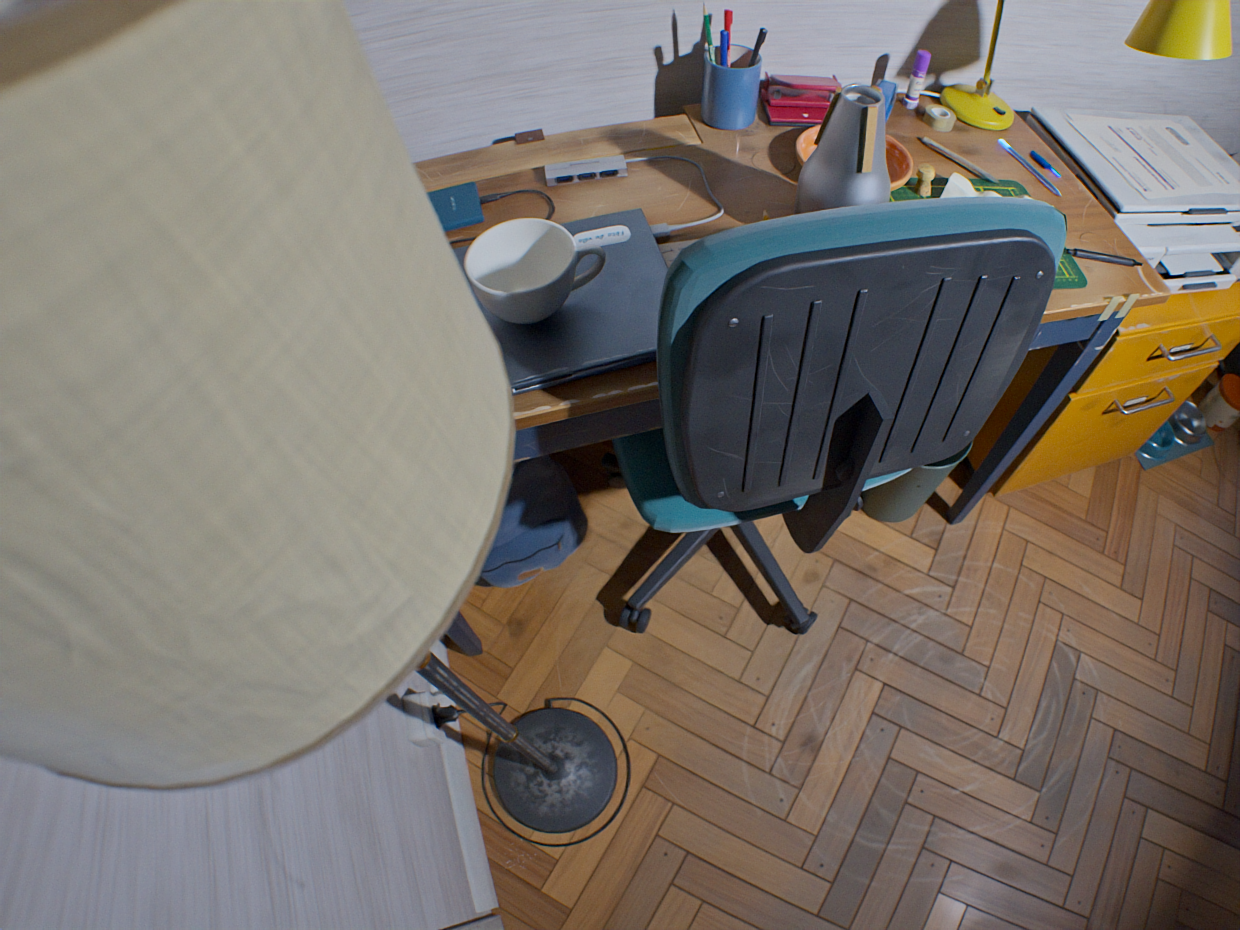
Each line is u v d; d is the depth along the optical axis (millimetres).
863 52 942
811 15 867
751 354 544
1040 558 1431
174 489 119
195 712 159
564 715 1199
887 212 497
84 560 110
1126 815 1157
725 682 1269
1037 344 885
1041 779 1195
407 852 764
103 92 81
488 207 795
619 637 1299
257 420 132
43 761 159
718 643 1305
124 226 90
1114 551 1450
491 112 864
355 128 144
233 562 141
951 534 1448
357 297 153
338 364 151
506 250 669
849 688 1274
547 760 1034
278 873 459
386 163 164
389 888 668
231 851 408
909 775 1196
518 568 1185
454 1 710
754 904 1073
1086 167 941
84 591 114
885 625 1340
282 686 176
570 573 1357
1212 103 1192
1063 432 1231
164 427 112
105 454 103
